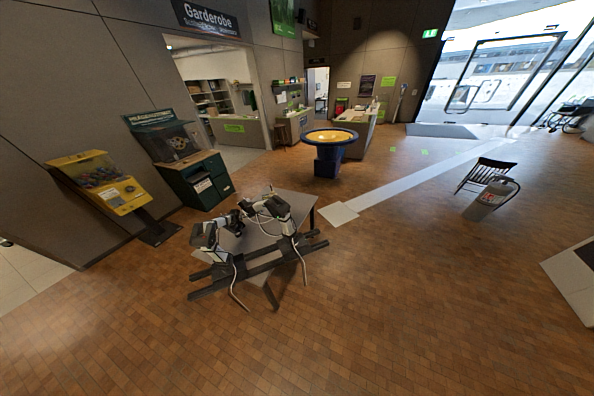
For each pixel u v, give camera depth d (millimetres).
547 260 1619
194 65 6387
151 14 1886
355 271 1718
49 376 1203
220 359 1228
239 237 1284
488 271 1646
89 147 1712
